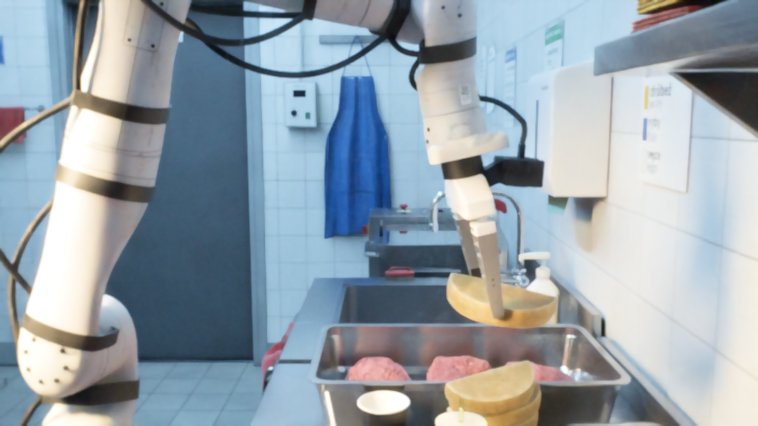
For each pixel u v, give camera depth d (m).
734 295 0.953
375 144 3.685
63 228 0.683
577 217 1.734
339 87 3.698
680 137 1.116
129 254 3.938
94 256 0.686
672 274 1.159
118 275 3.956
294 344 1.609
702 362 1.050
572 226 1.781
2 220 3.821
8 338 3.915
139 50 0.648
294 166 3.760
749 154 0.914
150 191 0.707
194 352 4.014
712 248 1.017
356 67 3.682
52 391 0.710
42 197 3.800
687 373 1.102
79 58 0.638
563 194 1.492
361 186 3.720
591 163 1.482
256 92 3.695
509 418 0.994
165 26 0.652
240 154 3.851
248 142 3.741
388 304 2.189
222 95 3.807
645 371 1.280
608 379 1.189
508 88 2.681
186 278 3.953
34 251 3.843
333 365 1.388
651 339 1.251
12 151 3.767
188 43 3.771
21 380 3.718
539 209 2.163
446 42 0.775
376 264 3.044
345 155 3.683
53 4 3.645
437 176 3.757
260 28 3.660
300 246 3.820
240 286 3.956
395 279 2.223
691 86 0.597
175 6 0.651
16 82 3.716
